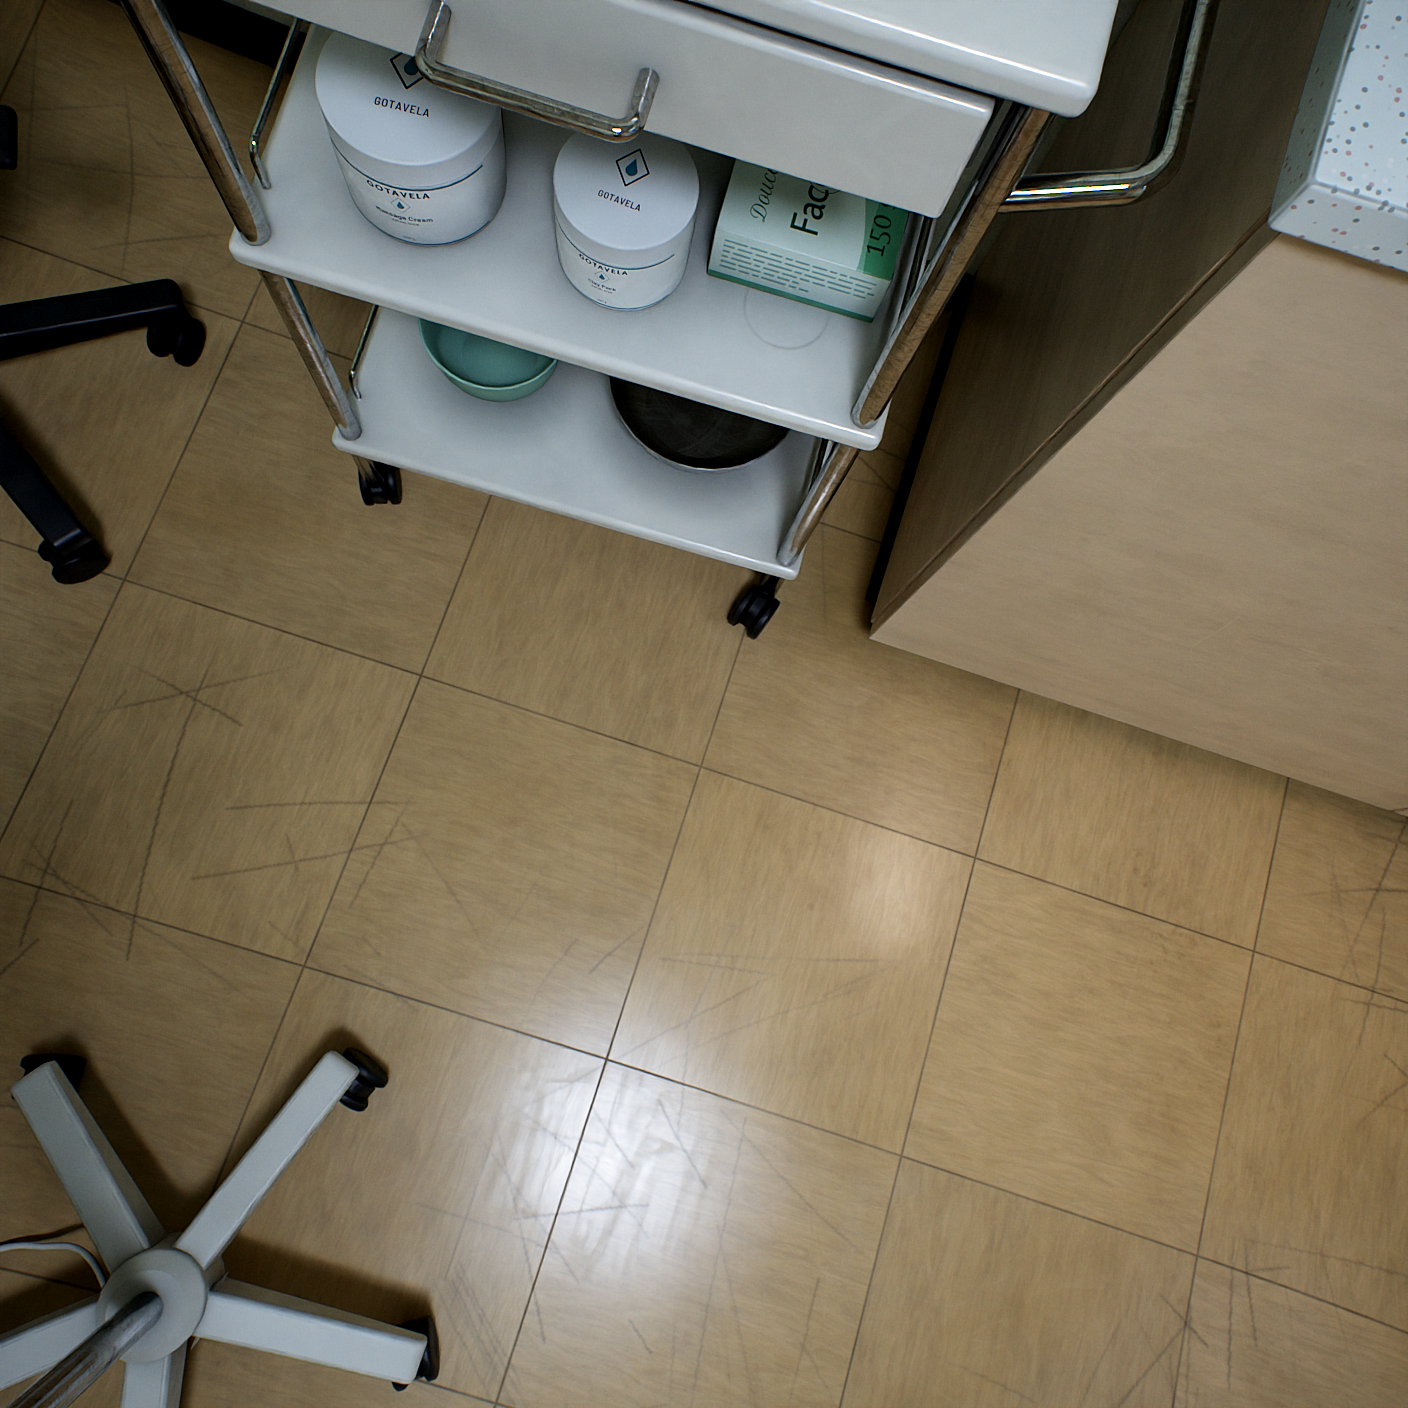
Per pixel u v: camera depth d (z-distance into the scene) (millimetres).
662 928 1139
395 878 1121
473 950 1115
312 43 766
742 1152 1106
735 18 459
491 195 730
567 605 1193
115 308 1110
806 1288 1089
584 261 708
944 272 580
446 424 1034
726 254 737
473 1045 1099
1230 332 541
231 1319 943
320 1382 1032
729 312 761
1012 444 797
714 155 783
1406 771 1033
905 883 1174
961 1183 1123
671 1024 1122
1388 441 585
